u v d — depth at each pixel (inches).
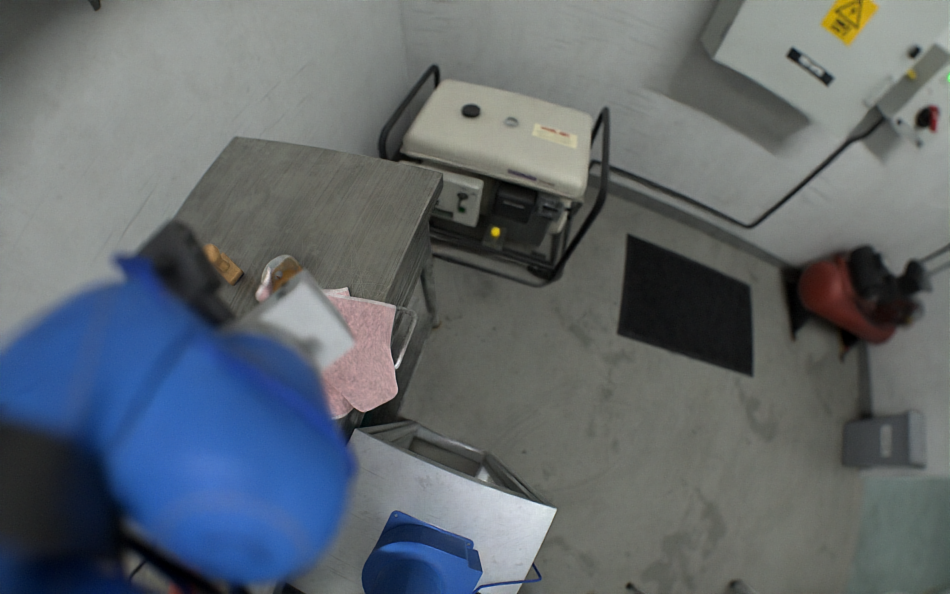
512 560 14.02
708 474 39.04
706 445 41.21
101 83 10.63
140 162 15.82
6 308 8.11
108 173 13.59
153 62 13.43
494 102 40.25
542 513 15.16
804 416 40.47
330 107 36.24
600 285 53.71
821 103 20.01
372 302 16.61
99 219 13.88
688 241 57.56
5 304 8.03
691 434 42.32
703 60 30.04
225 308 5.93
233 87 21.34
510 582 13.28
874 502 27.15
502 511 15.32
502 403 46.24
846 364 43.59
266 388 3.41
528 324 51.13
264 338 5.04
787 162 34.35
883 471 25.37
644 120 43.63
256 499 2.46
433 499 15.69
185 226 5.36
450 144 36.84
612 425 44.11
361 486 15.93
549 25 36.10
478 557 13.35
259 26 20.46
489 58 44.70
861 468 31.60
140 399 2.20
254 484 2.52
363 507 15.41
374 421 38.08
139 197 16.69
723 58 24.05
